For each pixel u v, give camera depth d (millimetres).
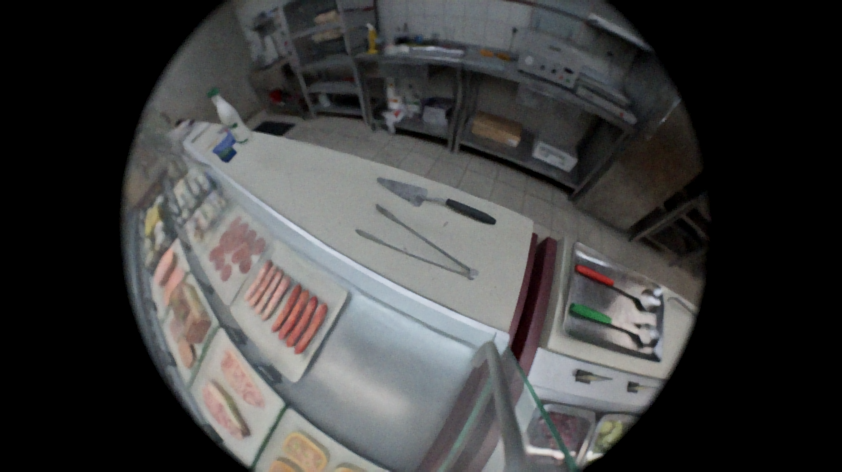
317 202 408
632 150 768
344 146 1940
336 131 2124
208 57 1442
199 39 1127
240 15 1374
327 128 2186
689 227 773
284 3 918
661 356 163
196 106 1706
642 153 728
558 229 1346
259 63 2277
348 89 1772
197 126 967
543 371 243
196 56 1255
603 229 1324
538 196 1522
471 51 1262
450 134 1612
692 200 568
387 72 1296
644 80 557
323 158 489
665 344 182
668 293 239
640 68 570
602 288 276
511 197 1518
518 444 50
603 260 300
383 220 378
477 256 334
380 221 377
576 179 1374
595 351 221
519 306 318
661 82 418
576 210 1438
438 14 1136
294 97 2041
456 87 1213
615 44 640
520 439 53
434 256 337
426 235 358
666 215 823
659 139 585
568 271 306
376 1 1154
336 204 402
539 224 1376
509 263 324
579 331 243
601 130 1134
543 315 296
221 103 426
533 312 304
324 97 2075
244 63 2078
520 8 832
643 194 897
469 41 1264
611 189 1073
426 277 318
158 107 1112
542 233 1334
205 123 884
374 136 2006
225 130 685
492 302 291
